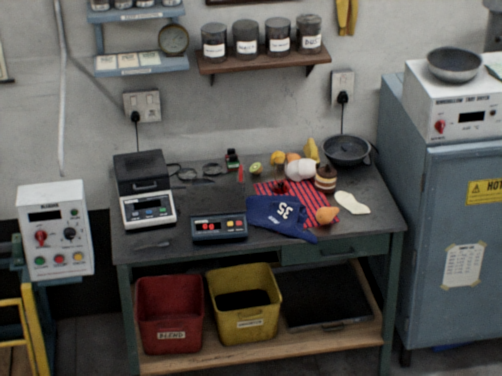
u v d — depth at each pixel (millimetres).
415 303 3482
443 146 3115
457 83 3089
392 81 3521
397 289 3457
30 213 2614
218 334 3656
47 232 2663
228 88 3554
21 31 3273
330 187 3444
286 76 3568
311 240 3205
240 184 3374
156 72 3460
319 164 3609
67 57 3362
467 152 3107
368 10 3465
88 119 3526
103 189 3724
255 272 3734
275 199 3403
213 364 3517
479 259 3410
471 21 3570
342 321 3674
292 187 3492
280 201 3398
